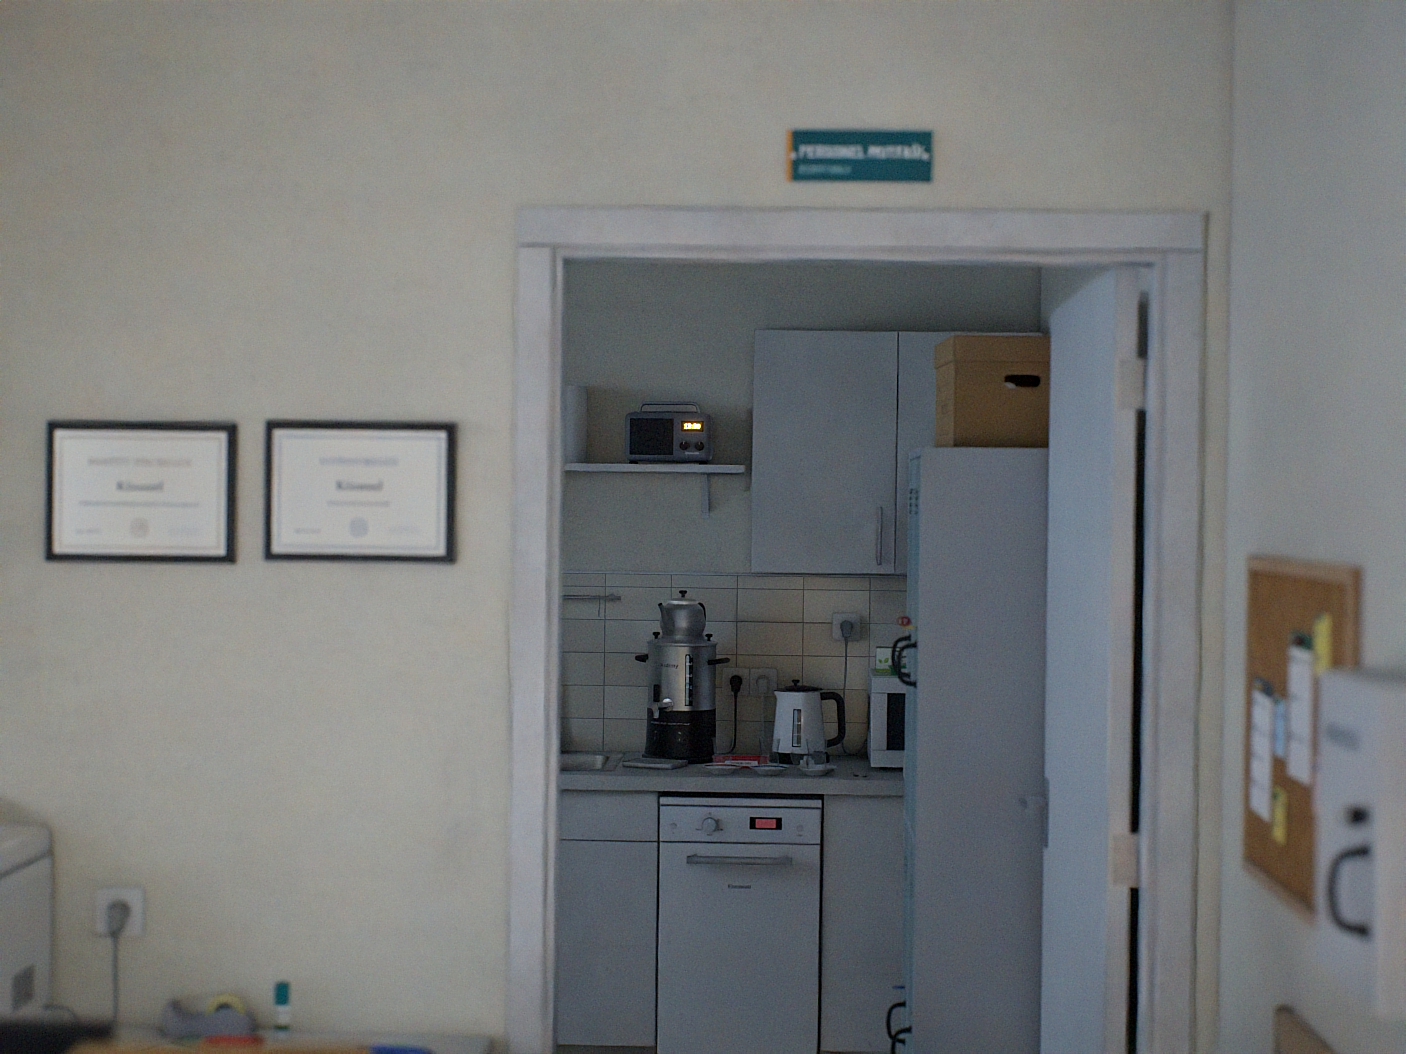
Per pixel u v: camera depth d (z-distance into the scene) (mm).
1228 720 3935
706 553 7091
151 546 4042
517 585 4024
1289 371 3488
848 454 6741
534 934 4028
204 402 4055
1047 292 6861
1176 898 3986
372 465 4026
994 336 5317
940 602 5206
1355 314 3082
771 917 6501
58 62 4059
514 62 4029
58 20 4058
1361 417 3042
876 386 6736
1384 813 2566
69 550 4047
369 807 4050
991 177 3999
